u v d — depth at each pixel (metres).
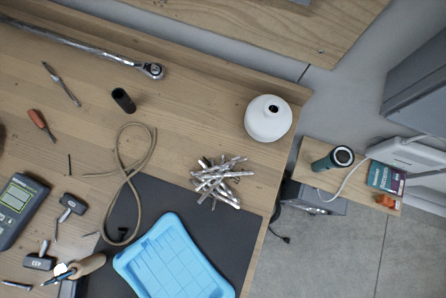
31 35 0.630
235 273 0.507
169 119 0.587
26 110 0.579
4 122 0.570
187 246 0.510
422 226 1.395
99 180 0.545
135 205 0.533
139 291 0.476
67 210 0.517
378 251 1.352
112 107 0.589
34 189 0.508
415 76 0.369
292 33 0.423
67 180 0.543
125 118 0.584
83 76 0.607
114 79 0.608
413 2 0.329
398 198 0.803
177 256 0.504
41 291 0.487
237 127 0.589
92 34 0.630
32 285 0.489
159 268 0.498
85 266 0.419
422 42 0.378
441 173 0.727
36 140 0.563
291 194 1.183
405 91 0.380
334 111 0.643
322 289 1.294
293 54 0.469
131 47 0.624
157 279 0.493
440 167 0.654
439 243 1.375
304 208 1.322
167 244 0.509
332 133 0.763
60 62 0.614
